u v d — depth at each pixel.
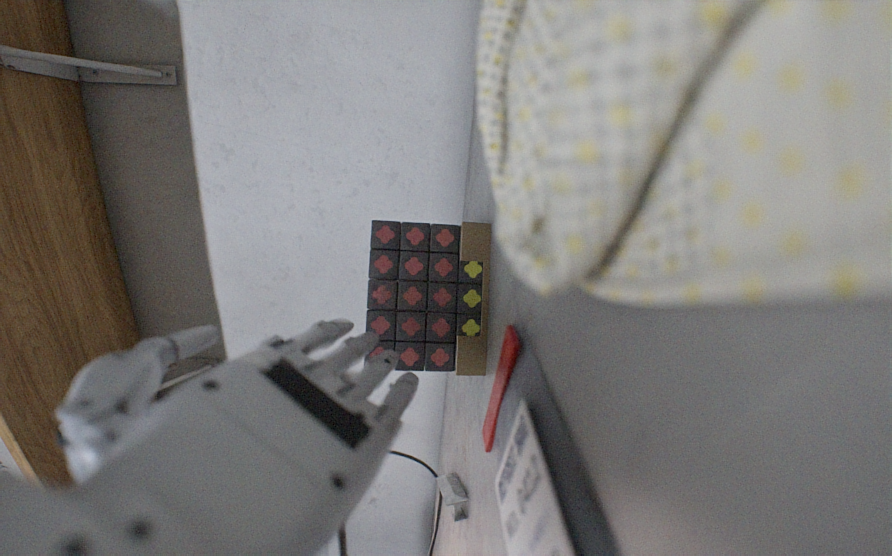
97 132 0.390
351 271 0.491
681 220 0.075
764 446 0.055
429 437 0.620
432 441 0.624
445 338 0.285
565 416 0.136
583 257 0.082
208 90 0.388
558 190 0.075
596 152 0.066
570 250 0.081
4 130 0.292
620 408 0.100
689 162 0.071
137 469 0.077
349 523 0.696
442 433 0.591
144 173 0.414
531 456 0.146
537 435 0.149
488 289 0.289
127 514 0.061
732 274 0.062
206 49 0.372
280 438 0.108
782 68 0.051
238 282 0.481
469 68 0.408
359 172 0.443
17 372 0.316
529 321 0.187
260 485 0.091
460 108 0.425
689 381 0.074
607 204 0.074
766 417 0.055
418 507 0.694
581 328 0.128
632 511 0.089
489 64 0.131
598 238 0.080
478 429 0.300
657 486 0.081
